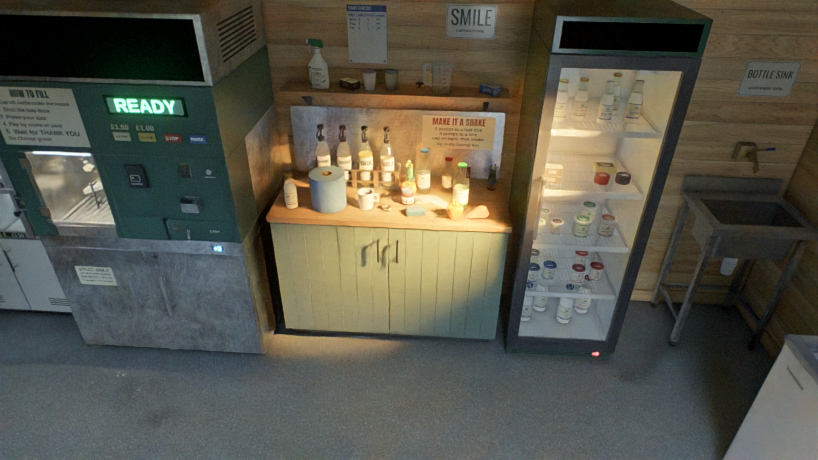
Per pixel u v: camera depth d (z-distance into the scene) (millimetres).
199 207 2488
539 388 2964
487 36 2782
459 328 3132
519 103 2965
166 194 2494
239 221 2575
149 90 2226
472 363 3118
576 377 3036
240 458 2570
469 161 3146
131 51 2152
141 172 2417
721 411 2845
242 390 2925
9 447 2603
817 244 2863
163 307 2874
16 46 2171
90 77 2221
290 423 2745
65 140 2376
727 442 2681
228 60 2357
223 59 2303
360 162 3018
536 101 2466
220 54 2270
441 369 3075
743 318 3487
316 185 2741
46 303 3306
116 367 3055
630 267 2723
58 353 3141
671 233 3348
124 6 2172
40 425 2714
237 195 2535
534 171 2471
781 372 2114
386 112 3017
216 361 3105
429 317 3101
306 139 3137
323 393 2914
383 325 3158
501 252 2826
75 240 2674
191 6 2191
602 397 2916
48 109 2300
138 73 2199
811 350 2046
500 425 2752
